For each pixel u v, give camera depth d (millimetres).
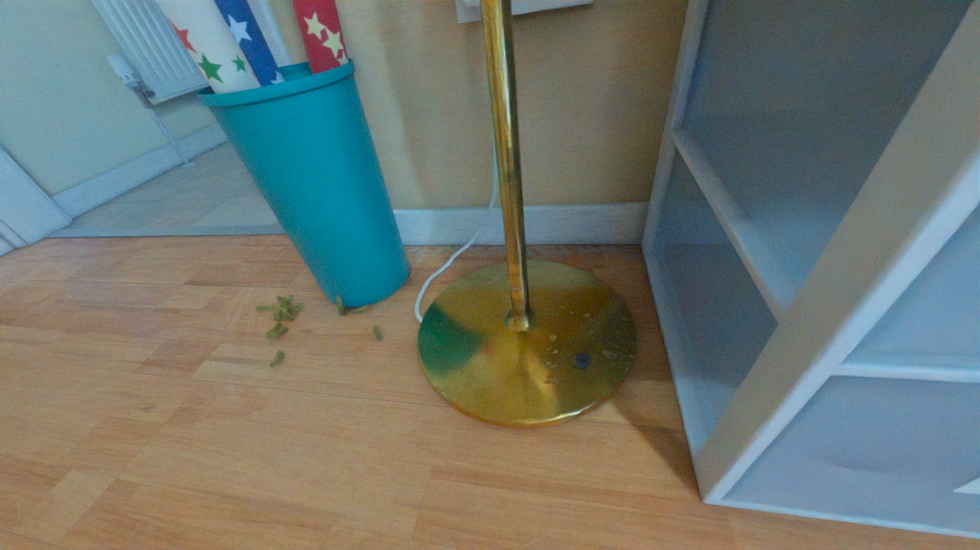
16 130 906
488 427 368
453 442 361
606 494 307
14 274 789
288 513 329
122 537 331
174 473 374
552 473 326
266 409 422
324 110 372
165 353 521
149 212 968
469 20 396
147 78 1130
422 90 486
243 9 390
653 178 508
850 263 147
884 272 132
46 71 956
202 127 1381
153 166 1206
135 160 1155
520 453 344
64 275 753
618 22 400
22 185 889
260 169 394
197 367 490
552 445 346
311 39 366
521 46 432
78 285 711
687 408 347
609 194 536
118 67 1048
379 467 351
